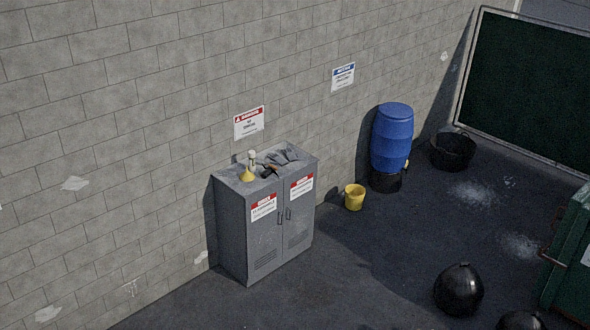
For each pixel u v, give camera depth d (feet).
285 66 15.215
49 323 13.113
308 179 15.831
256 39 13.939
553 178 21.933
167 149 13.394
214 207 15.683
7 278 11.703
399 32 18.737
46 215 11.715
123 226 13.463
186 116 13.369
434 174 21.932
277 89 15.401
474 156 23.281
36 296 12.475
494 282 16.650
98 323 14.332
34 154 10.885
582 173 22.332
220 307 15.448
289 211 15.854
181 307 15.405
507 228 19.000
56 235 12.132
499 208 20.025
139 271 14.591
